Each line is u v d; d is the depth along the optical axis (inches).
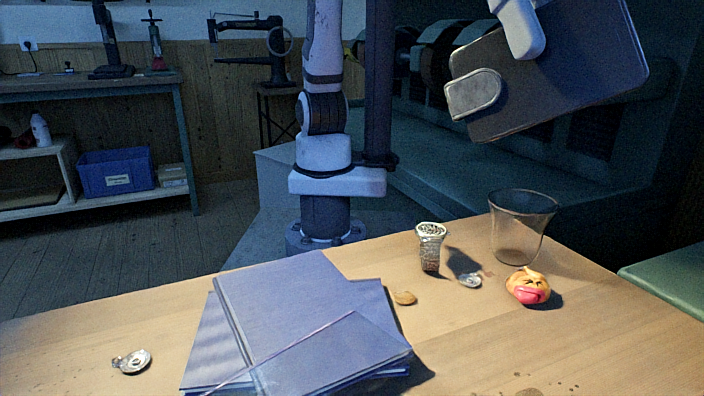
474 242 21.77
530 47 9.13
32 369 14.00
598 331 15.50
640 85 8.58
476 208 30.82
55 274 81.11
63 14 97.11
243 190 120.84
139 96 109.71
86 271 82.03
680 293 20.11
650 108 33.48
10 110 99.81
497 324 15.90
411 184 38.15
